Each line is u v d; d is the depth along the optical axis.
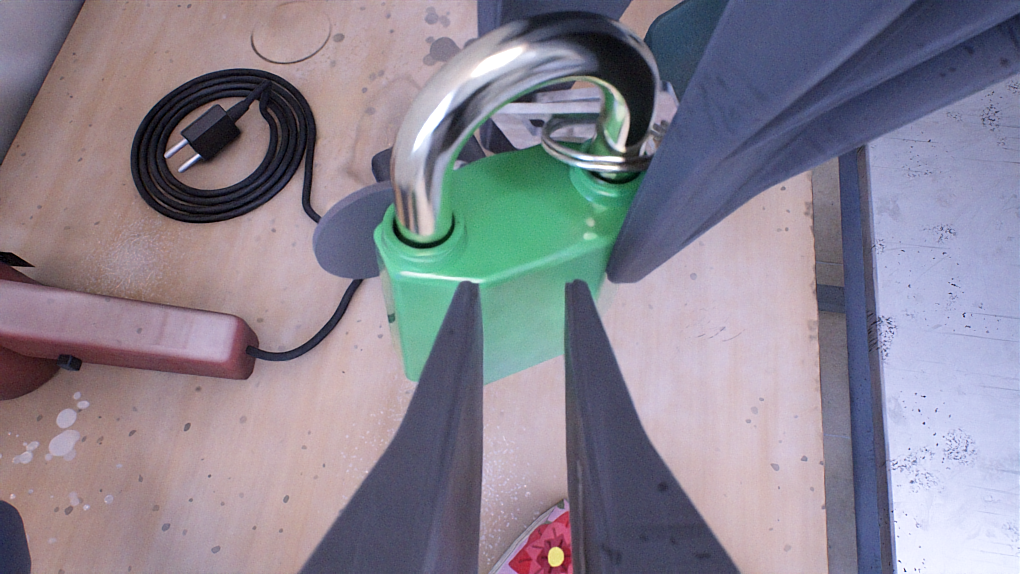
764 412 0.404
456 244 0.105
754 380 0.412
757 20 0.070
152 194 0.495
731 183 0.109
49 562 0.395
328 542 0.065
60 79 0.546
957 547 0.351
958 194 0.433
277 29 0.553
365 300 0.450
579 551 0.086
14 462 0.421
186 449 0.417
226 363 0.398
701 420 0.405
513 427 0.410
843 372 1.209
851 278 0.453
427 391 0.080
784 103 0.074
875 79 0.086
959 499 0.360
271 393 0.428
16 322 0.375
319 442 0.414
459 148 0.090
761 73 0.072
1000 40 0.096
